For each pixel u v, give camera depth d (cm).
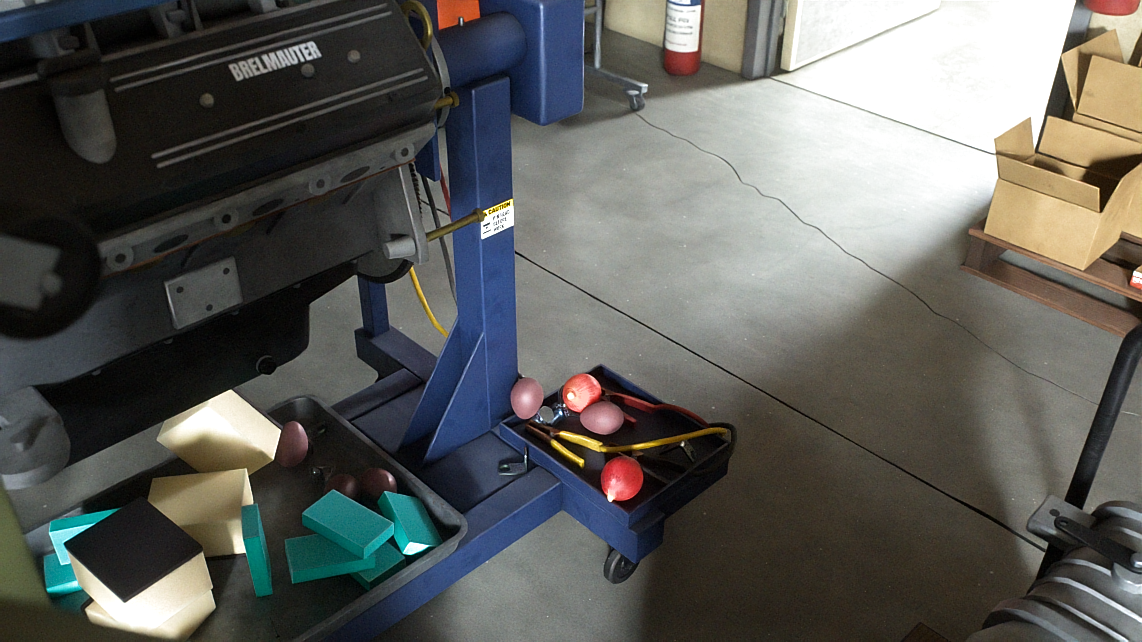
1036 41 410.7
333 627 156.6
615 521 177.2
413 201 136.6
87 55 92.8
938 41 410.5
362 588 164.3
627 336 250.1
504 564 192.0
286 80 107.6
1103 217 245.1
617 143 336.0
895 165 323.8
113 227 99.6
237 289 131.6
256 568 159.5
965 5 445.5
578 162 325.0
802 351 245.4
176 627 153.1
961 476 211.2
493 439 194.1
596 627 180.5
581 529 199.1
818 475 211.3
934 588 187.6
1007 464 214.1
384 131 117.1
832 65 389.9
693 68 381.2
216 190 105.5
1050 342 248.5
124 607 138.2
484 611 183.2
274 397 231.1
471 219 144.6
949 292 265.9
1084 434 221.7
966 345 247.4
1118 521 130.0
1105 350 246.0
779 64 390.6
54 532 161.1
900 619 182.0
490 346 185.4
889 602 185.0
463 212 172.9
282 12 117.5
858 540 197.0
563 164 323.8
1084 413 227.3
